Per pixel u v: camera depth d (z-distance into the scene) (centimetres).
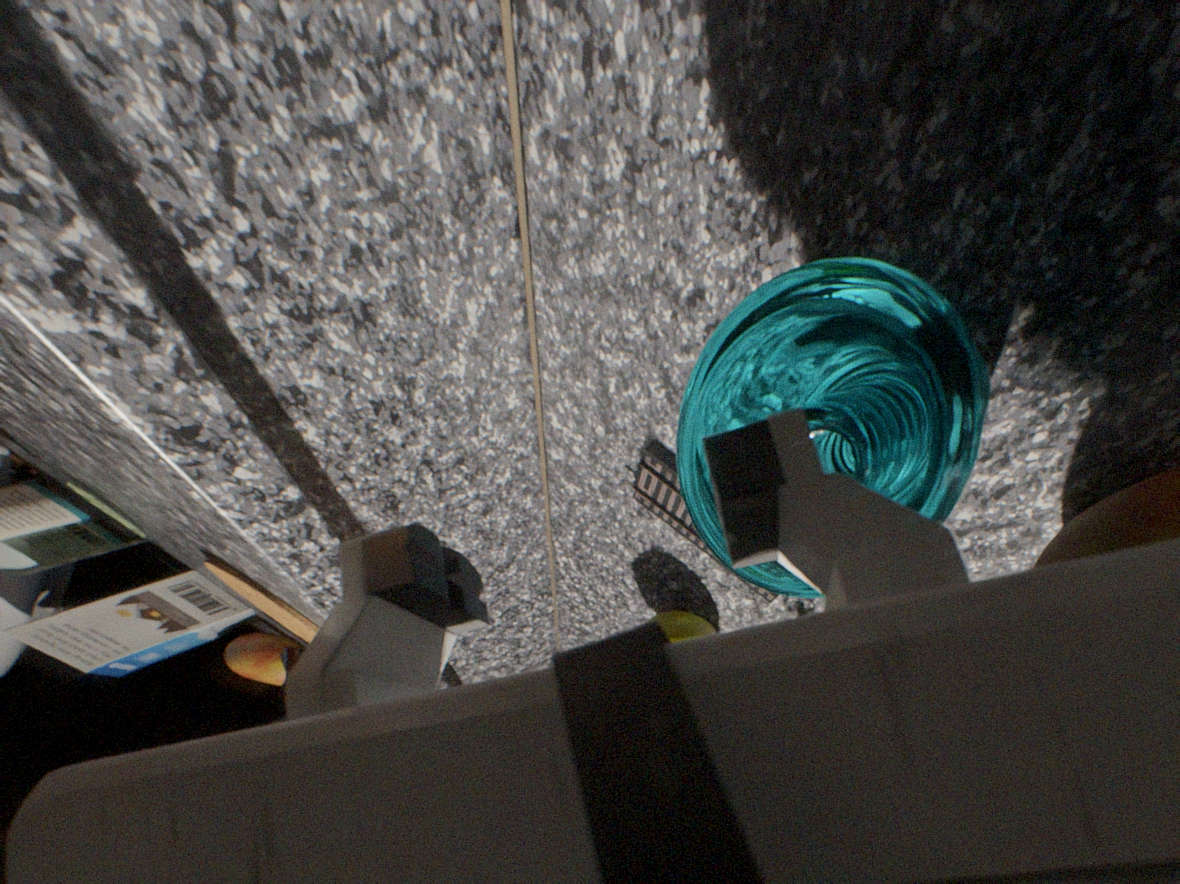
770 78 11.4
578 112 13.7
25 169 8.6
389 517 23.1
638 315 17.6
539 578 37.5
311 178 12.8
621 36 12.0
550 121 14.2
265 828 5.3
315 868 5.1
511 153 15.3
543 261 17.8
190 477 14.0
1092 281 11.4
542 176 15.5
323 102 11.9
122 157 10.6
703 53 11.6
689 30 11.4
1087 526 12.7
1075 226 10.9
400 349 17.6
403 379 18.5
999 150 10.5
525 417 24.0
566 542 33.2
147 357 11.5
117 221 11.2
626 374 19.9
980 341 13.3
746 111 12.0
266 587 23.3
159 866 5.6
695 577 29.0
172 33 9.9
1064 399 13.5
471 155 14.6
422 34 12.1
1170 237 10.4
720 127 12.5
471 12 12.4
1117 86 9.2
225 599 37.0
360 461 19.9
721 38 11.2
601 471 25.5
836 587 5.2
